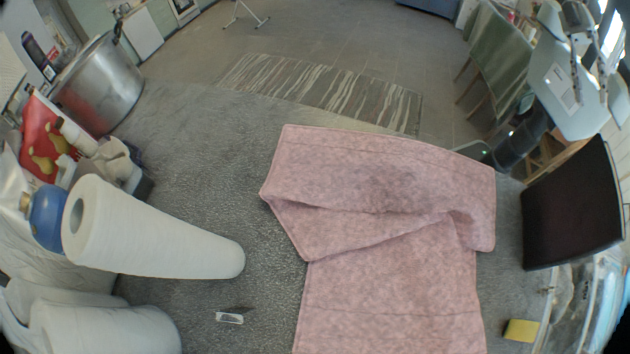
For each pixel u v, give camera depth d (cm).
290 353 22.6
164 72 223.8
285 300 26.5
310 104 164.7
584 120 23.7
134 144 39.7
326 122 39.8
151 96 51.7
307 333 23.7
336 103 163.1
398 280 25.8
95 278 22.5
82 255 6.4
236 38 235.1
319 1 274.7
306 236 29.6
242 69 196.9
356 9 251.9
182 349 22.4
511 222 26.8
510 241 25.3
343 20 234.0
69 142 27.1
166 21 254.9
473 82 128.1
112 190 9.7
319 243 28.2
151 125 45.4
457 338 18.8
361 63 186.4
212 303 26.5
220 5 325.3
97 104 38.2
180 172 37.7
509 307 19.9
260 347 23.2
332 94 168.1
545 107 40.7
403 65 182.8
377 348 21.6
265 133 39.9
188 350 22.4
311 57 196.1
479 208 28.3
